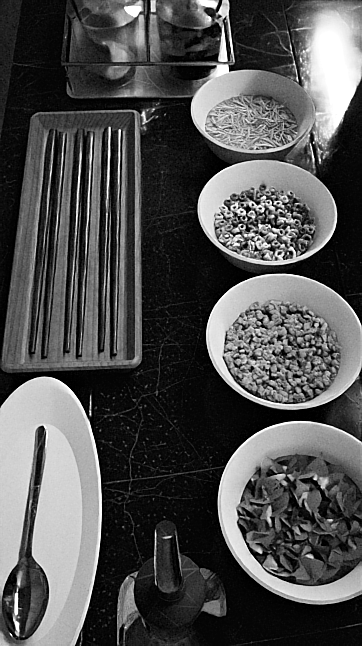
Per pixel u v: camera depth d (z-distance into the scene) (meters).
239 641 0.418
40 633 0.416
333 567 0.411
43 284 0.557
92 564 0.427
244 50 0.740
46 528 0.451
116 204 0.597
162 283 0.567
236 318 0.512
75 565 0.438
